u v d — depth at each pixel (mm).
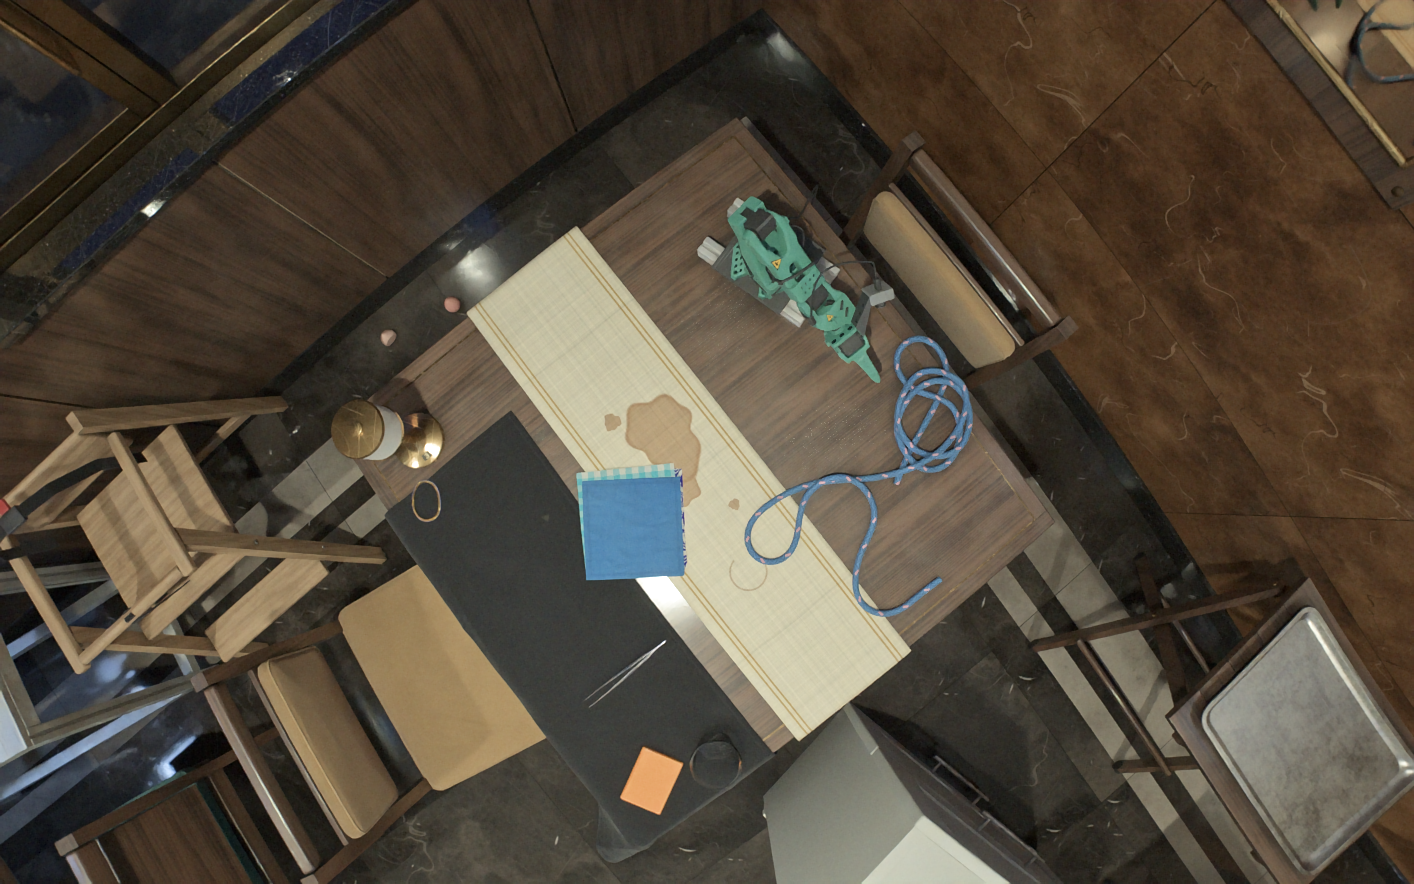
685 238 1269
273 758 1950
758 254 1003
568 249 1264
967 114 1534
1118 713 1951
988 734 1951
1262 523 1490
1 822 1936
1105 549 1979
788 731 1220
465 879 1930
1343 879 1913
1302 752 1225
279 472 1999
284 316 1710
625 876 1931
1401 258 838
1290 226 969
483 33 1356
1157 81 1019
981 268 1931
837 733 1847
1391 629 1278
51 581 1511
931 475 1244
